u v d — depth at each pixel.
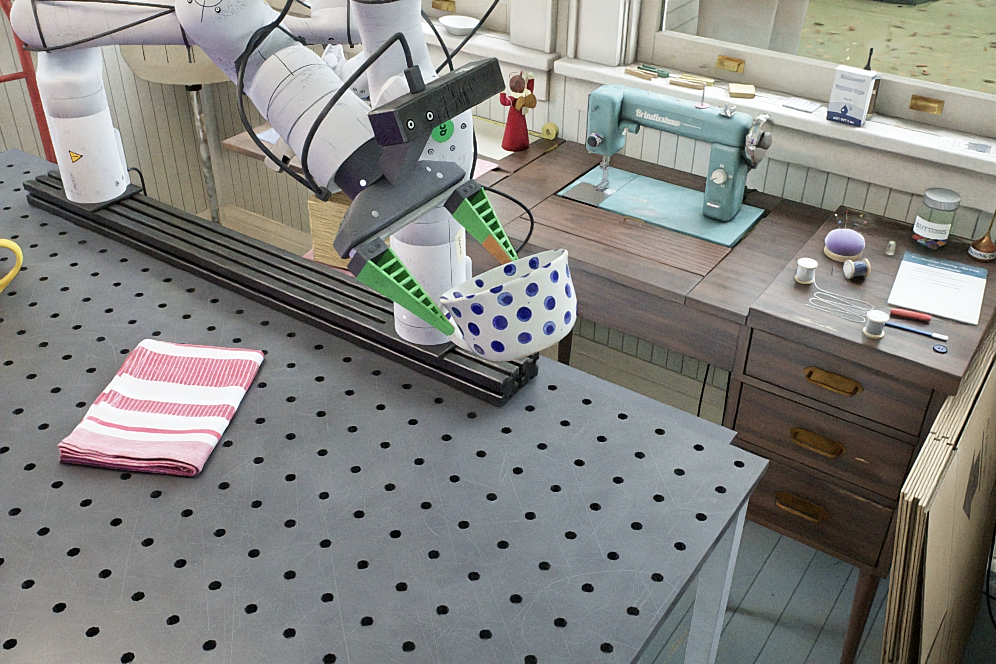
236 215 3.163
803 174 2.007
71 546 0.996
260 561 0.982
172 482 1.077
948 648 1.677
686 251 1.806
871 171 1.906
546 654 0.892
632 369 2.491
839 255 1.739
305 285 1.353
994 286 1.678
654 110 1.870
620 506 1.054
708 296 1.674
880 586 2.103
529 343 0.747
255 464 1.103
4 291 1.407
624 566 0.983
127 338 1.311
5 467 1.094
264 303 1.379
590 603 0.943
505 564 0.983
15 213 1.611
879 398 1.567
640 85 2.054
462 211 0.843
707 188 1.879
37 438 1.136
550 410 1.192
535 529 1.024
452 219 1.142
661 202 1.967
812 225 1.899
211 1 0.771
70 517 1.030
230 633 0.908
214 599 0.941
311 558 0.986
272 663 0.881
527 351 0.754
